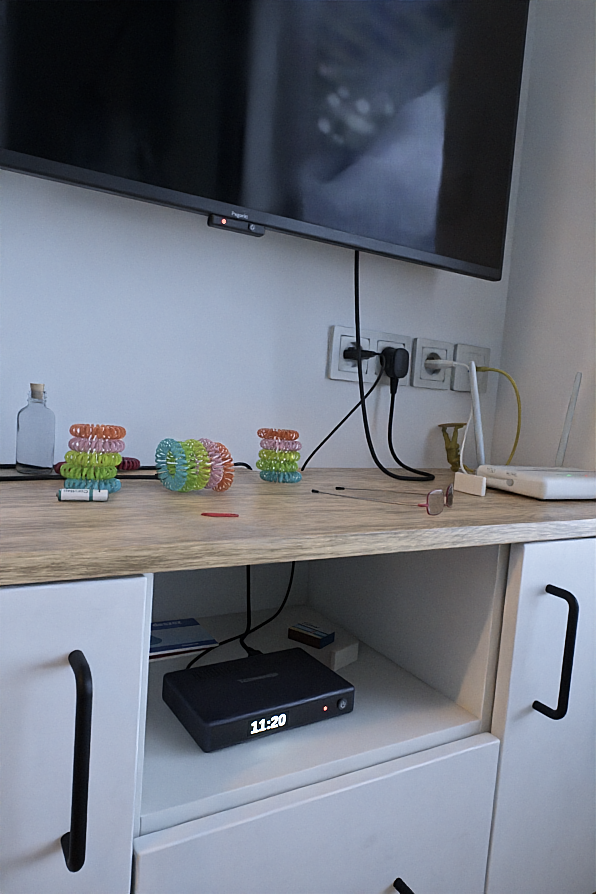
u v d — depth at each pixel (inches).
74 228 29.08
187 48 26.30
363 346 37.80
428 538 21.42
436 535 21.59
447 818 23.70
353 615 33.40
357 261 33.56
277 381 35.46
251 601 35.89
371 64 30.96
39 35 23.46
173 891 17.99
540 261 41.58
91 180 24.98
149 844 17.69
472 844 24.63
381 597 31.29
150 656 28.52
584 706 27.48
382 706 25.79
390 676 28.67
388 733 23.72
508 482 31.41
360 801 21.31
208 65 26.83
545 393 41.02
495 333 43.87
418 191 33.34
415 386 40.26
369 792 21.48
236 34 27.30
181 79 26.32
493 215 36.31
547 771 26.63
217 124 27.33
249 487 27.57
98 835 16.63
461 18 33.48
